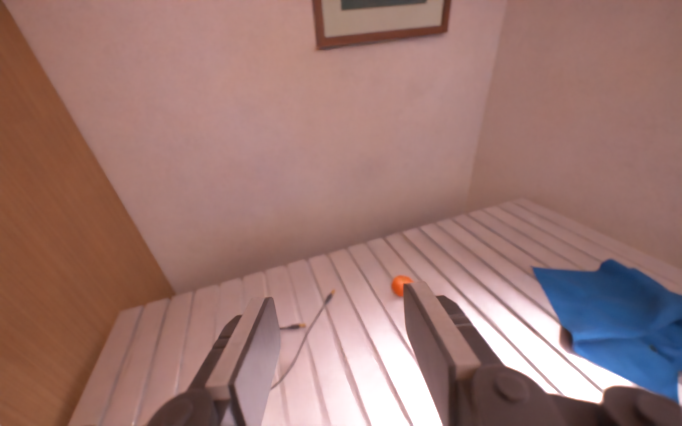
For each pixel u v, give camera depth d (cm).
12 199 49.9
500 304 54.8
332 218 115.1
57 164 63.0
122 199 86.4
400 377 44.7
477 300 56.2
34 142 58.0
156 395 46.2
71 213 63.6
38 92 62.7
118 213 83.0
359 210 117.3
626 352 43.9
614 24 67.8
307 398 43.4
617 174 74.3
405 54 90.5
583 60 75.6
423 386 43.2
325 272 67.9
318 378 45.9
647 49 63.4
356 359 48.0
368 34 81.8
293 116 89.6
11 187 50.3
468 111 109.0
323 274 67.4
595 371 42.6
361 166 106.7
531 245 68.8
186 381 47.7
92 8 63.8
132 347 54.8
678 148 62.5
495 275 61.5
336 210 113.6
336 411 41.4
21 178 52.8
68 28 64.2
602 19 69.8
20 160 53.5
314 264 70.9
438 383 6.3
